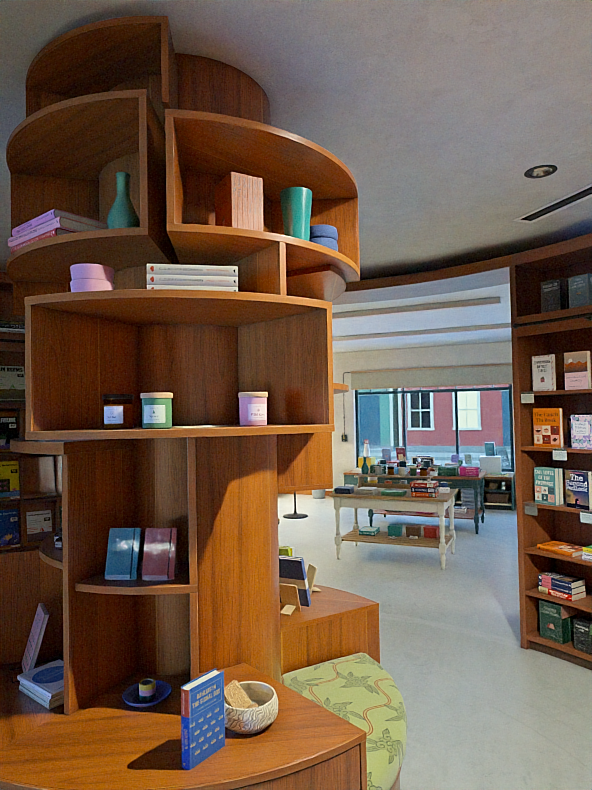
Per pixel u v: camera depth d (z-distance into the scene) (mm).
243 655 1822
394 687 2091
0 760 1325
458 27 1706
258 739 1390
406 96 2075
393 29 1709
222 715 1362
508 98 2102
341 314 6521
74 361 1545
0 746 1382
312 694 2030
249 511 1859
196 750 1292
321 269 1827
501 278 4220
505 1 1601
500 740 2742
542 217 3408
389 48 1798
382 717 1872
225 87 1852
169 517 1757
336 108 2147
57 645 1901
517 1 1602
